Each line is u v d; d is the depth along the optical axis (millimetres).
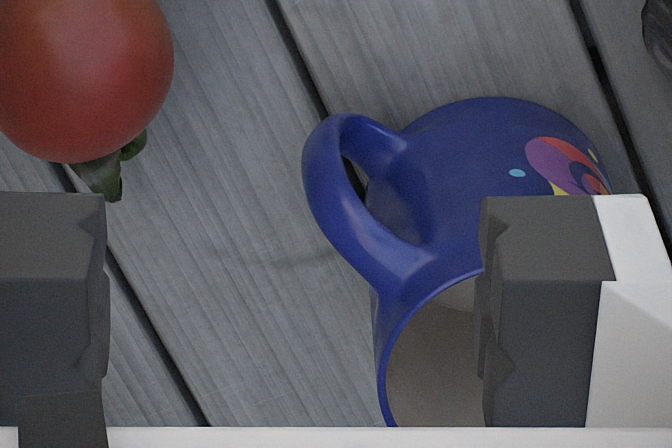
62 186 596
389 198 558
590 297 151
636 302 147
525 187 529
